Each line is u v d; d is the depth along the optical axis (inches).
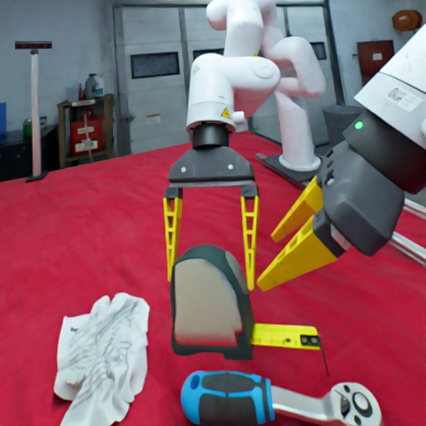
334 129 104.26
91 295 14.97
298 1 129.54
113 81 96.24
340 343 11.24
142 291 14.90
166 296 14.42
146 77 98.41
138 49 98.99
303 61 25.21
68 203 26.36
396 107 5.64
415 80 5.59
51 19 91.96
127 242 19.36
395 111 5.62
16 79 85.89
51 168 73.79
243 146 39.05
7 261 18.55
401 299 12.95
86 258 18.07
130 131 94.00
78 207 25.34
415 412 8.91
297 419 9.02
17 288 16.01
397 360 10.44
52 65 90.08
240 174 10.49
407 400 9.23
